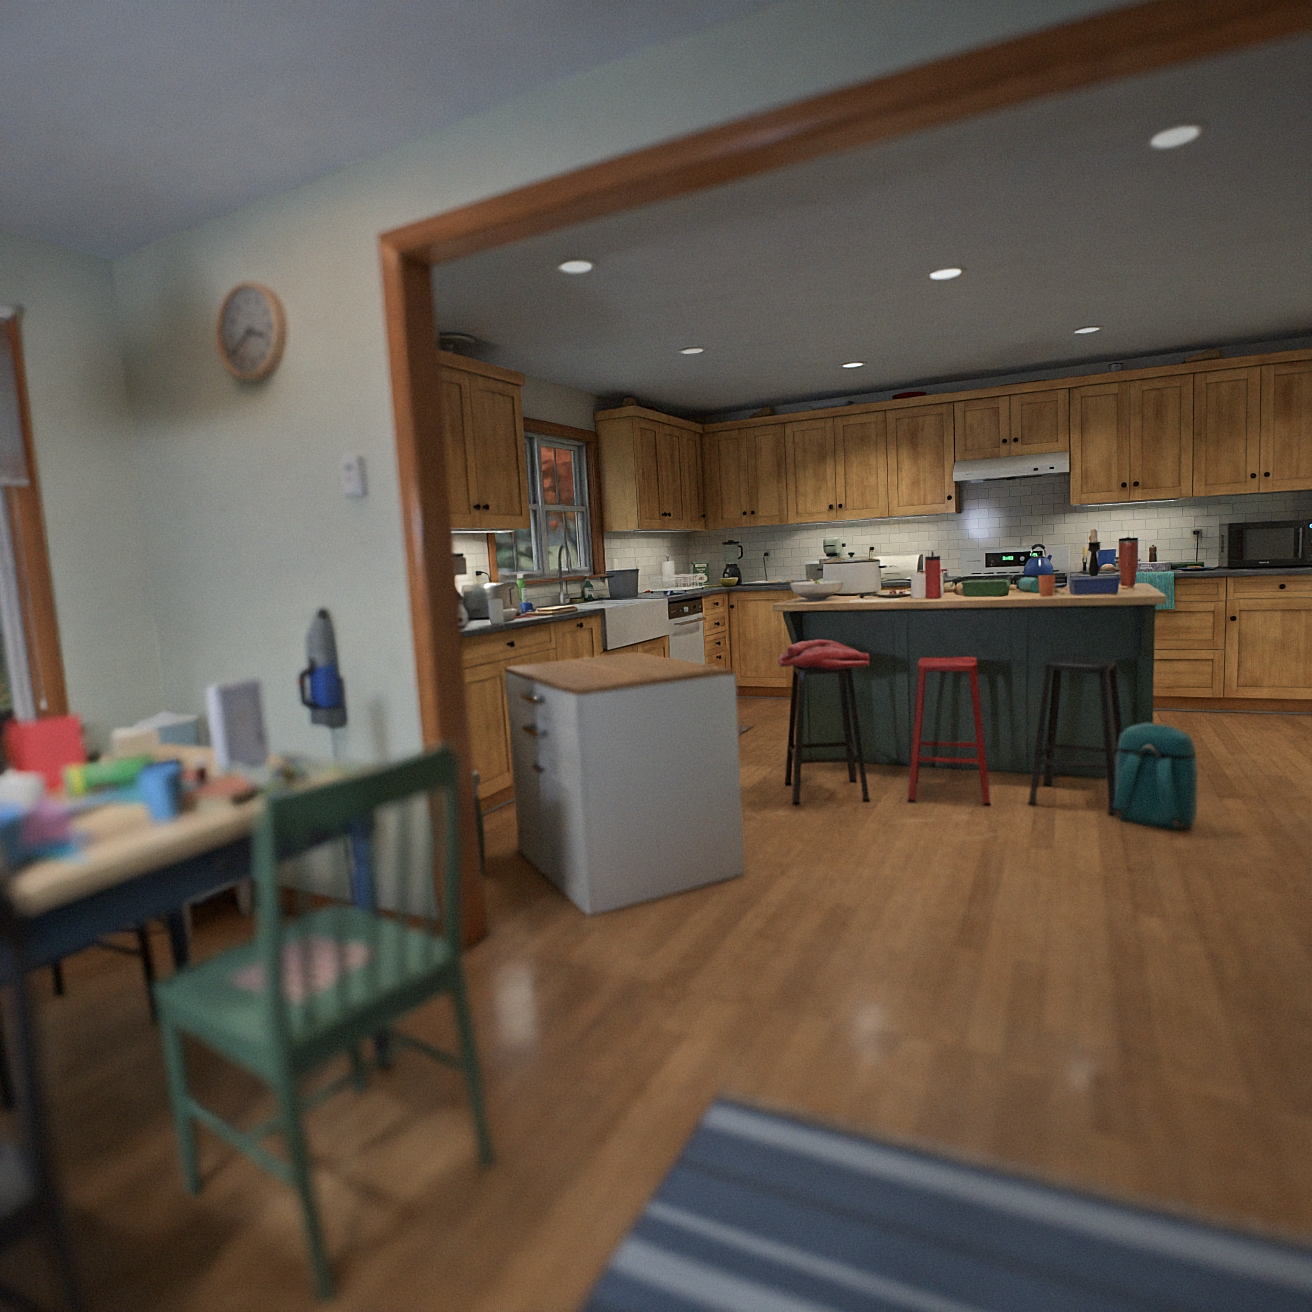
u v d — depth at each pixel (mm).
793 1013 2108
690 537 7337
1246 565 5117
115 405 2925
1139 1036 1909
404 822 1435
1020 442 5723
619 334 4360
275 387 2599
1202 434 5220
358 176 2333
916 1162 1557
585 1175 1584
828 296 3887
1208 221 3119
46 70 1795
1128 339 5043
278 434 2620
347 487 2462
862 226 3039
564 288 3564
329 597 2608
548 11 1731
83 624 2835
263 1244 1447
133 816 1600
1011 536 6124
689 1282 1323
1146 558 5735
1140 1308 1217
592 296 3696
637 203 2049
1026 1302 1244
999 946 2386
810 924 2606
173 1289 1355
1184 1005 2020
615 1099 1808
